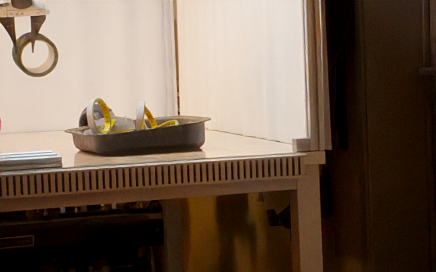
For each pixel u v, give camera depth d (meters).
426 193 2.795
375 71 2.738
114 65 3.298
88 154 2.249
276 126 2.422
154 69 3.330
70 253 3.435
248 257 3.805
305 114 2.112
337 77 2.857
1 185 1.906
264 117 2.501
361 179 2.770
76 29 3.260
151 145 2.191
